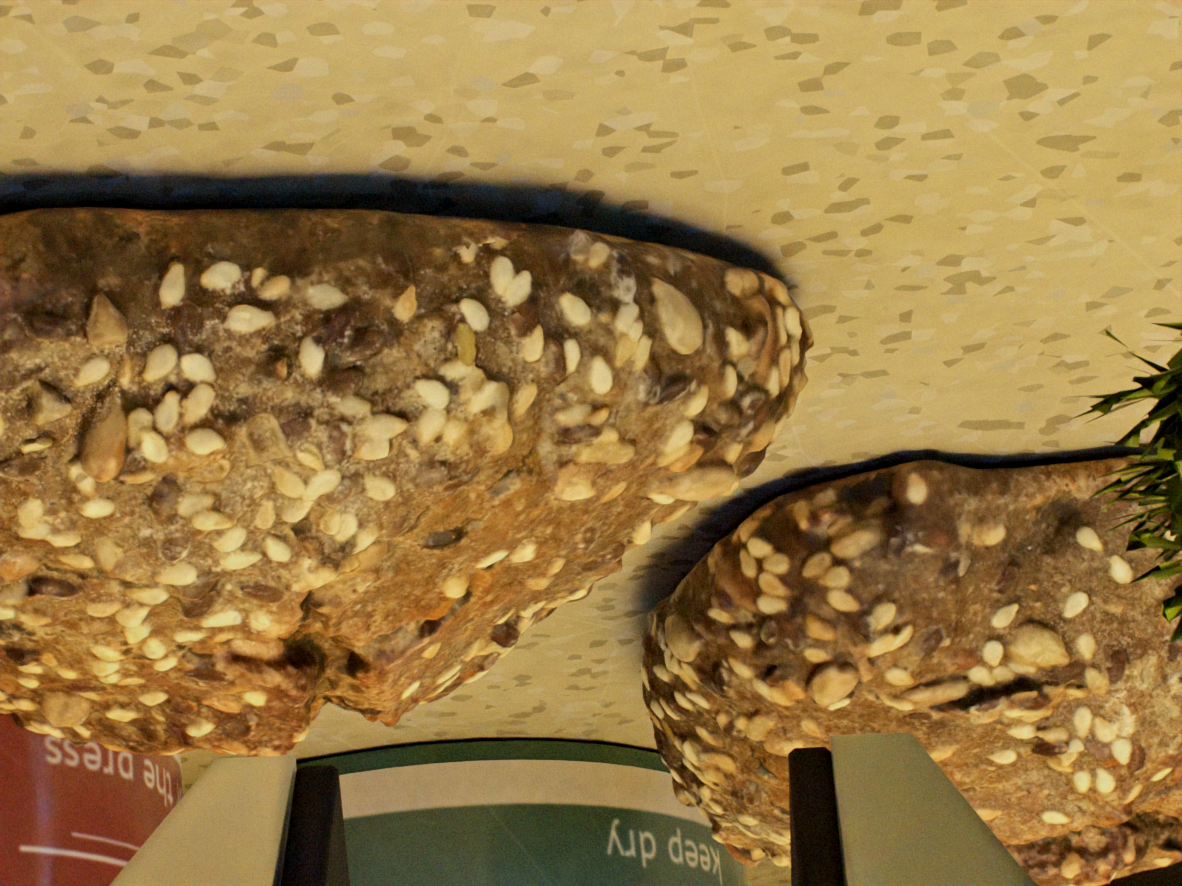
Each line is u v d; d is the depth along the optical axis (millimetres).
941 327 416
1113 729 468
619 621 507
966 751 471
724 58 347
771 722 470
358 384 355
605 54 343
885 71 353
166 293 350
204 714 390
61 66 335
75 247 350
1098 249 399
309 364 353
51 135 348
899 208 384
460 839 547
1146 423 192
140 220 354
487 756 553
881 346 420
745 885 588
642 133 360
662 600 482
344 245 356
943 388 435
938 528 451
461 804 549
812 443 448
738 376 381
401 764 552
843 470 458
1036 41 350
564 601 404
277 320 352
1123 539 458
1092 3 343
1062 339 423
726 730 475
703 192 375
